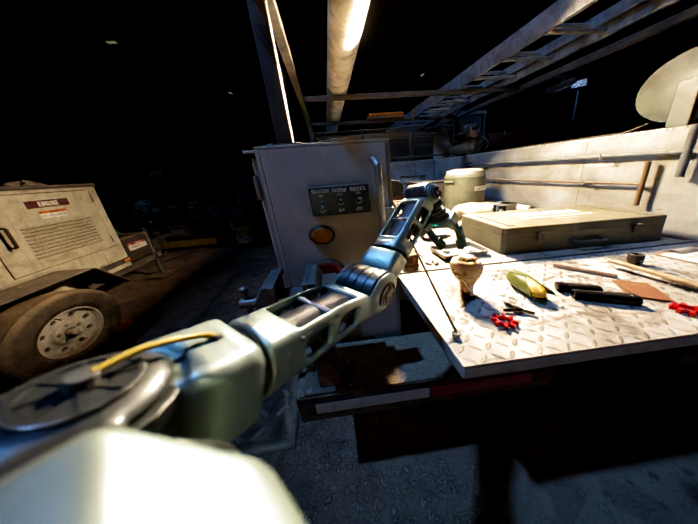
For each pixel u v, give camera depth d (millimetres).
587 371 1134
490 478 776
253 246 3683
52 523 60
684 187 963
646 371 1112
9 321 1138
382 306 377
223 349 188
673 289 634
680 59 992
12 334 1109
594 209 1120
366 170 674
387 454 863
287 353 220
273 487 85
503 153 1898
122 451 78
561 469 786
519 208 1660
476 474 789
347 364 736
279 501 81
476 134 2412
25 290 1207
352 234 734
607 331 502
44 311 1234
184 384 156
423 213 566
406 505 729
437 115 2986
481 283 741
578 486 742
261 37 580
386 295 381
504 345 485
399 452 866
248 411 185
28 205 1392
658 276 669
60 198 1563
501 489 749
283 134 656
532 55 1577
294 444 913
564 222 937
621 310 565
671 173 993
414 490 762
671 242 953
